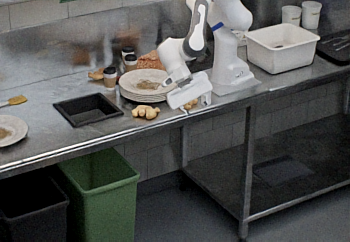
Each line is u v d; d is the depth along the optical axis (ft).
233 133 15.080
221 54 11.890
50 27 11.923
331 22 14.609
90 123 10.933
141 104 11.489
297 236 13.317
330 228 13.528
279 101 15.419
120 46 12.761
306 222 13.688
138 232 13.409
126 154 13.836
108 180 12.338
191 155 14.708
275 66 12.377
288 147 14.996
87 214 11.142
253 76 12.287
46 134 10.654
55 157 10.162
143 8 12.707
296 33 13.087
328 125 15.811
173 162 14.530
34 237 10.692
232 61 11.952
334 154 14.760
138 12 12.686
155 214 13.897
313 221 13.715
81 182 12.877
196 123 14.450
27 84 12.105
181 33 13.335
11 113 11.217
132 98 11.492
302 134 15.467
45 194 11.502
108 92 11.854
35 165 10.041
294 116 15.833
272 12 14.276
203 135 14.669
